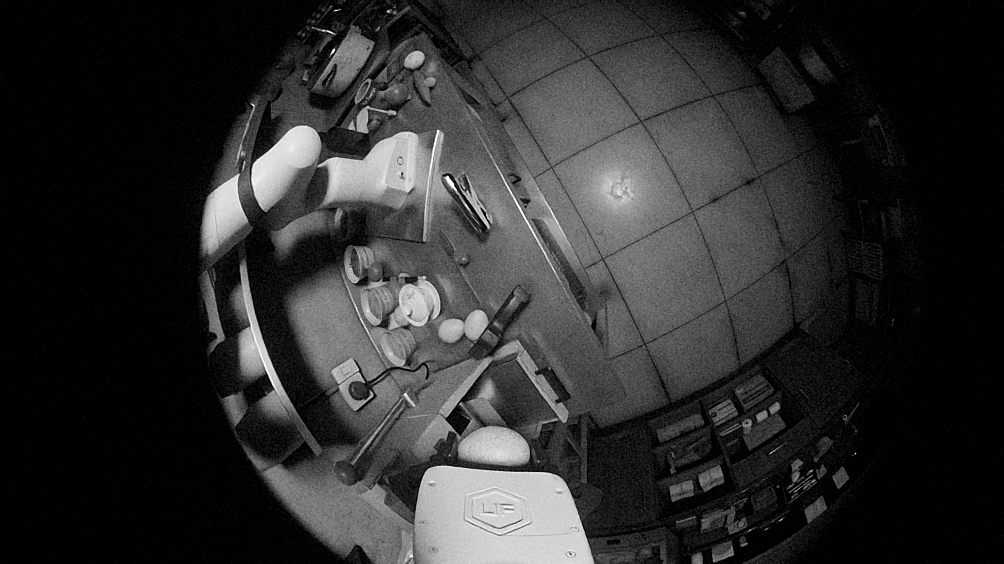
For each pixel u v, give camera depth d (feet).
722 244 3.853
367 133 1.574
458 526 0.200
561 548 0.194
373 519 0.634
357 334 1.667
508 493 0.328
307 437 0.405
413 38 1.875
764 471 1.722
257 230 0.541
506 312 1.431
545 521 0.260
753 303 3.956
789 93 2.035
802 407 2.108
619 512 2.612
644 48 3.089
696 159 3.583
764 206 3.476
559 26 3.181
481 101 3.011
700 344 4.356
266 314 0.690
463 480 0.332
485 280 1.684
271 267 0.828
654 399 4.819
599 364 1.690
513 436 0.594
